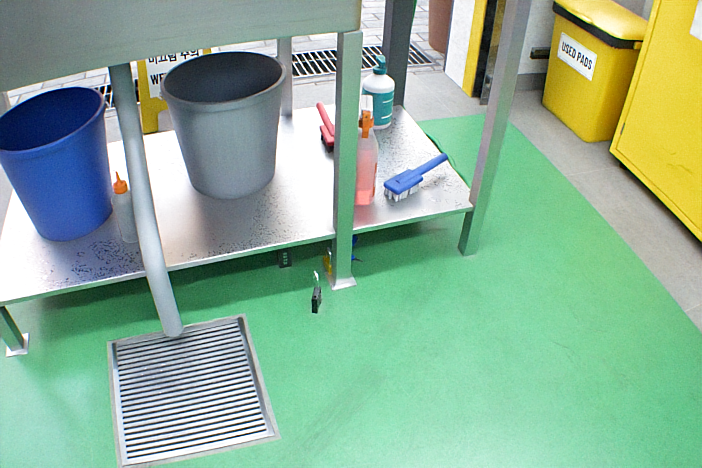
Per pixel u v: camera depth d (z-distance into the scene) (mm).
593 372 1085
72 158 956
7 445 864
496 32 1737
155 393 999
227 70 1231
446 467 924
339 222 1115
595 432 975
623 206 1533
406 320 1179
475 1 1770
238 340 1114
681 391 1041
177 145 1372
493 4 1726
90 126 957
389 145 1405
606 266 1333
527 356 1116
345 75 891
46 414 932
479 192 1197
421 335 1150
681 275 1320
